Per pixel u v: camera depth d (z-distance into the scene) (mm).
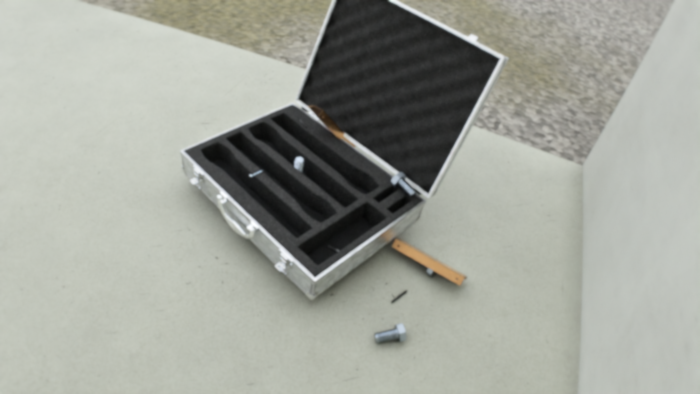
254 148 1006
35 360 686
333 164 1037
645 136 891
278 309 824
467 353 812
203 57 1380
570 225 1086
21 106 1112
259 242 862
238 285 846
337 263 806
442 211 1057
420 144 952
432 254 964
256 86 1306
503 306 895
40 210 894
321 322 818
